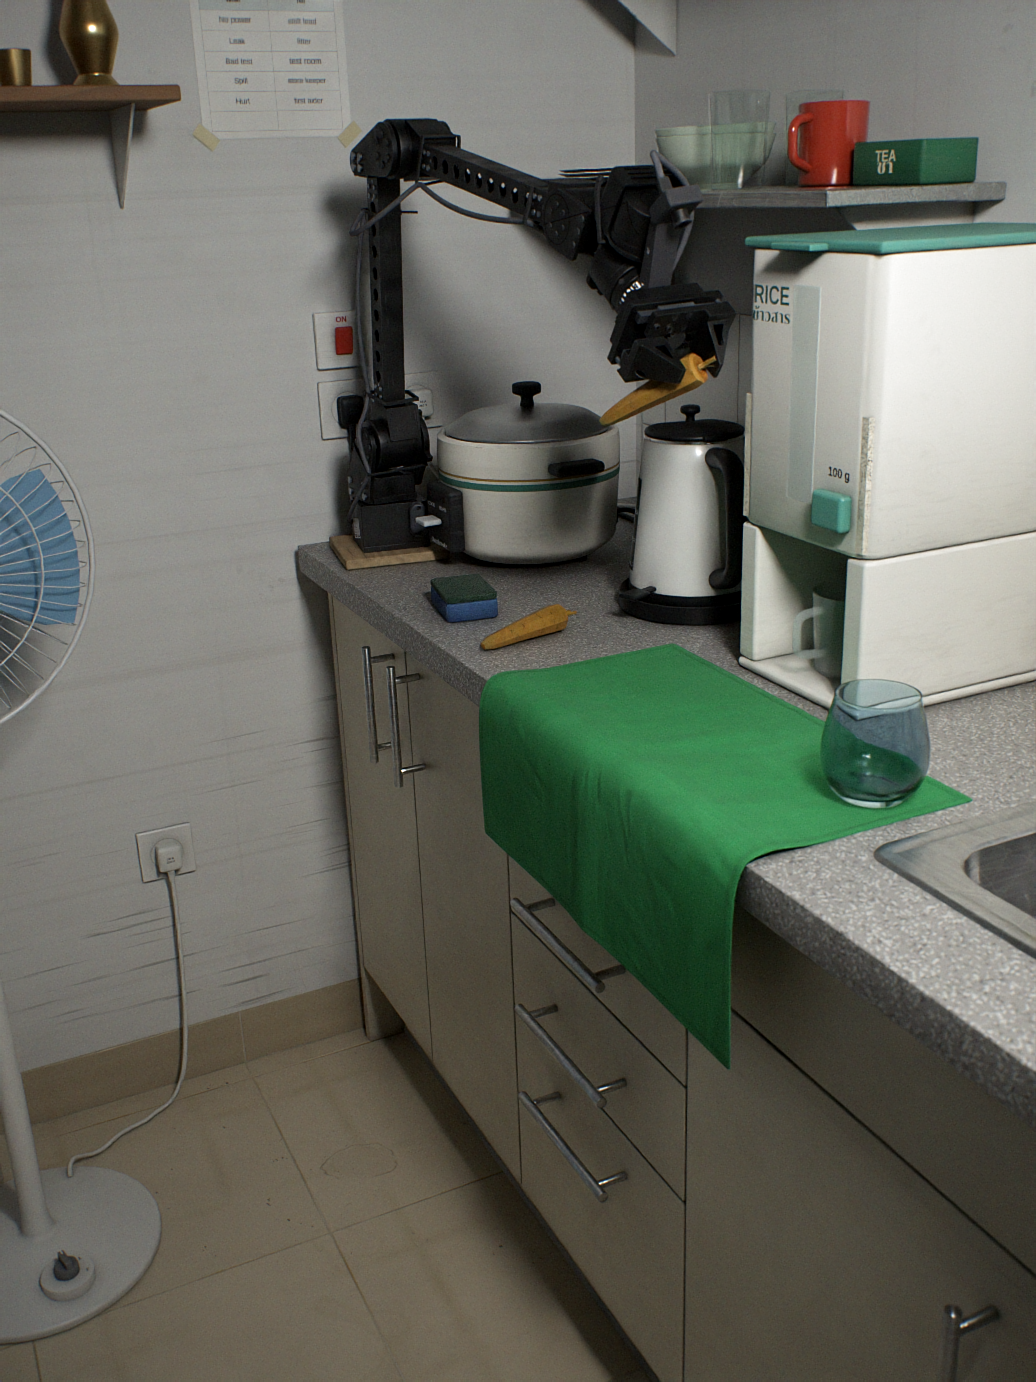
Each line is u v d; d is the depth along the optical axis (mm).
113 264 1839
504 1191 1995
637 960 1226
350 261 1976
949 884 1011
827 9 1669
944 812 1128
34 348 1828
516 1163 1785
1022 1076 816
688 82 1955
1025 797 1150
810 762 1230
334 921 2306
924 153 1418
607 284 1319
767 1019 1147
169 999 2215
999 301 1228
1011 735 1274
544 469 1777
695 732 1302
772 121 1684
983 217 1506
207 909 2195
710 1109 1268
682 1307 1405
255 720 2131
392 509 1922
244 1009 2282
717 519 1591
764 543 1409
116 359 1878
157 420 1927
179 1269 1874
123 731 2044
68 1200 1963
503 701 1418
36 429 1861
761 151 1684
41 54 1727
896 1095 1002
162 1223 1958
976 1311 963
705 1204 1314
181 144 1830
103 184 1804
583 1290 1813
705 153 1667
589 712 1352
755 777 1204
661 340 1270
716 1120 1262
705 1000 1124
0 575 1555
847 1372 1135
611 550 1952
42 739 1995
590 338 2180
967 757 1231
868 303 1185
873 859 1056
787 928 1019
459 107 1977
